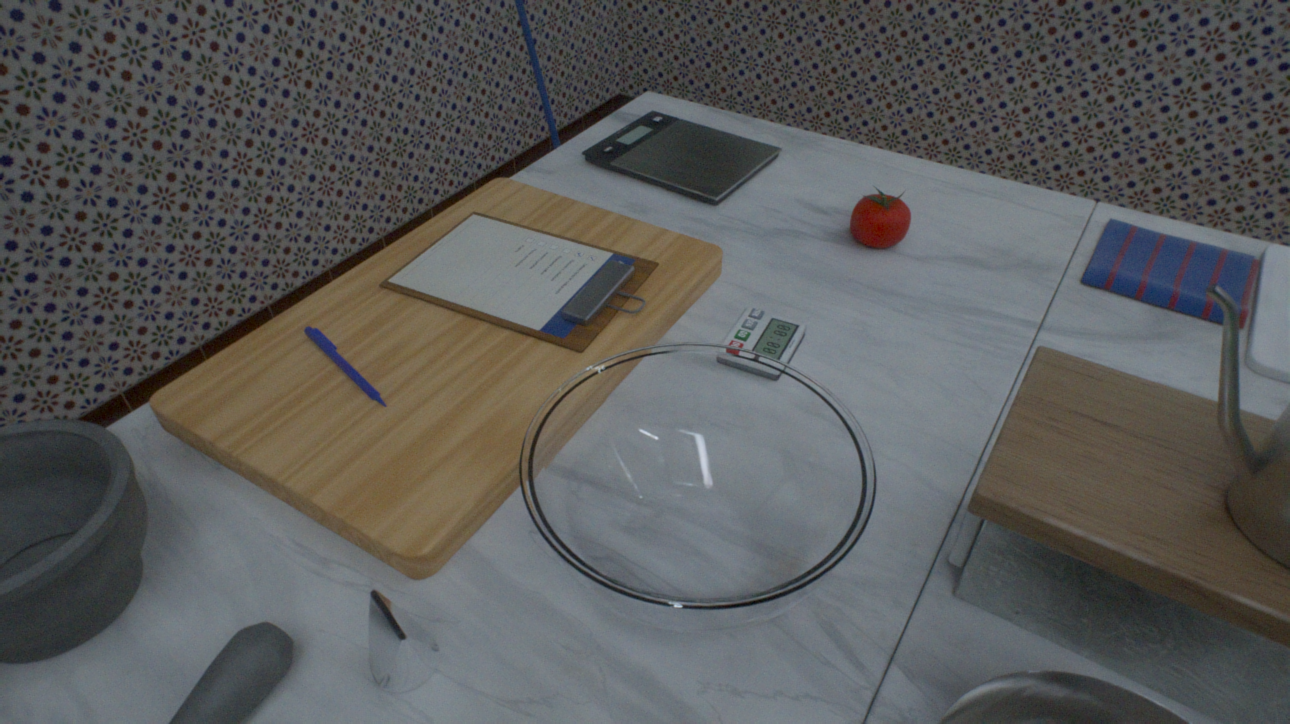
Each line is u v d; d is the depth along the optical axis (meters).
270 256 2.089
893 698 0.527
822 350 0.793
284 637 0.530
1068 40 2.242
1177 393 0.546
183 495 0.660
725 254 0.923
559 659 0.548
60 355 1.741
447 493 0.620
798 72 2.717
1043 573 0.525
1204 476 0.491
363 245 2.339
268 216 2.042
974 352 0.789
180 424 0.680
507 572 0.601
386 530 0.594
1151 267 0.886
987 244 0.934
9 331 1.643
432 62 2.317
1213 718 0.516
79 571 0.511
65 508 0.605
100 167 1.675
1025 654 0.550
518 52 2.605
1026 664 0.544
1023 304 0.847
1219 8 2.032
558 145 2.548
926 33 2.429
